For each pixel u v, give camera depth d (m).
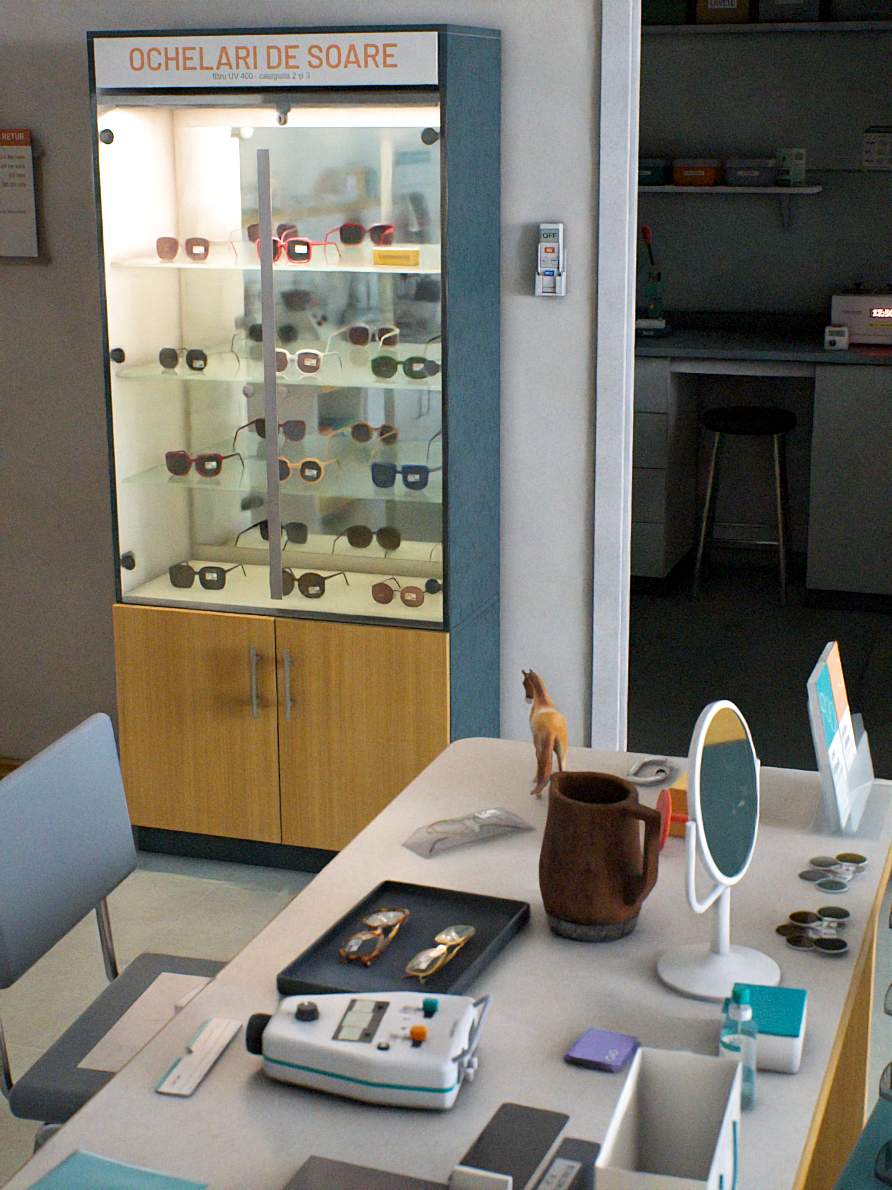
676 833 2.555
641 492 6.589
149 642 4.233
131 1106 1.876
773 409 6.670
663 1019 2.047
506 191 4.123
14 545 4.752
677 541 6.840
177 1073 1.931
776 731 5.272
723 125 6.770
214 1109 1.869
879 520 6.345
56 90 4.410
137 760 4.320
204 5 4.243
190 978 2.751
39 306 4.564
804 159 6.599
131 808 4.357
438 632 4.004
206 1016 2.060
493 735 4.379
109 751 2.737
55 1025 3.609
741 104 6.732
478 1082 1.918
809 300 6.823
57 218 4.491
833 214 6.722
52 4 4.361
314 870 4.315
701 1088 1.568
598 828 2.199
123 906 4.145
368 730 4.109
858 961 2.184
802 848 2.514
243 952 2.216
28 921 2.475
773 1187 1.729
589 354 4.152
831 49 6.589
